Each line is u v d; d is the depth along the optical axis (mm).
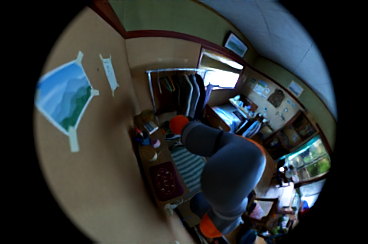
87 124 84
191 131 275
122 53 359
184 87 825
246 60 1320
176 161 707
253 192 820
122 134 260
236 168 99
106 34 99
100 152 104
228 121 1592
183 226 266
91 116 101
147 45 548
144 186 241
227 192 82
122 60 374
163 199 221
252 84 1971
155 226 100
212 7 298
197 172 652
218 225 114
